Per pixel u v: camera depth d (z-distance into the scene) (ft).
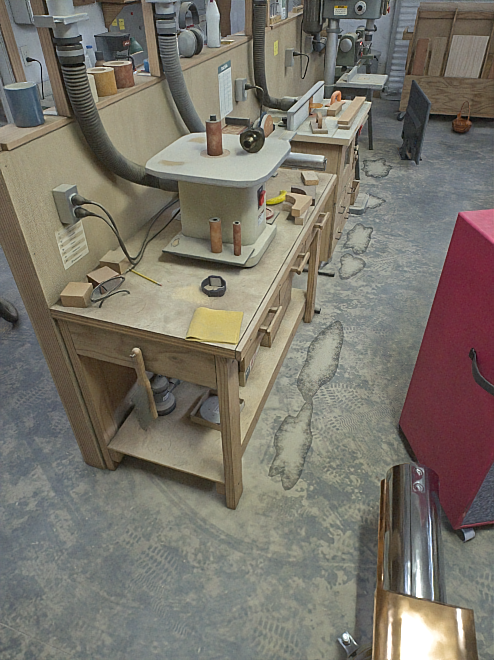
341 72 12.826
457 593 5.290
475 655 3.638
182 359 4.665
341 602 5.239
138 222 6.143
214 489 6.360
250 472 6.555
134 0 12.525
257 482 6.431
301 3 11.884
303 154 8.268
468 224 4.692
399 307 9.462
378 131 18.351
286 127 9.066
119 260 5.268
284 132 7.033
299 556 5.642
